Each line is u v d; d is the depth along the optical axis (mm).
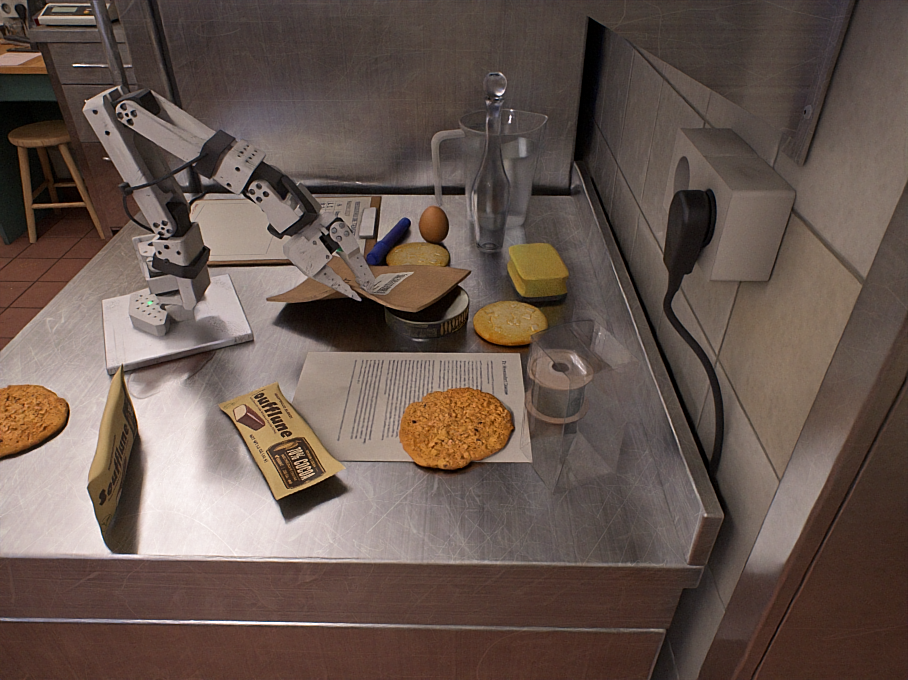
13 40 2619
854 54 351
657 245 711
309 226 693
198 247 729
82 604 554
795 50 374
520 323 758
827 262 375
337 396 670
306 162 1093
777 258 436
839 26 356
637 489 569
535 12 954
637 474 584
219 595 543
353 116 1047
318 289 832
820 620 419
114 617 565
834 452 340
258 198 660
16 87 2522
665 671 666
